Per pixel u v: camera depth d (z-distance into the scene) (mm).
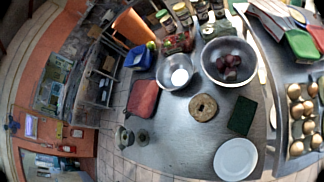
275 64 192
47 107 3660
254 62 216
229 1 959
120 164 1556
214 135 275
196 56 391
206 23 355
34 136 845
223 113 280
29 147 660
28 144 661
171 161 317
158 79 389
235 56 269
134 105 468
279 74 180
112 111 2113
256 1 189
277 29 157
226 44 292
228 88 292
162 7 1781
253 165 168
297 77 130
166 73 423
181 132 335
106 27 1663
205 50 305
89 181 1744
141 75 535
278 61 185
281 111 158
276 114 182
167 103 400
